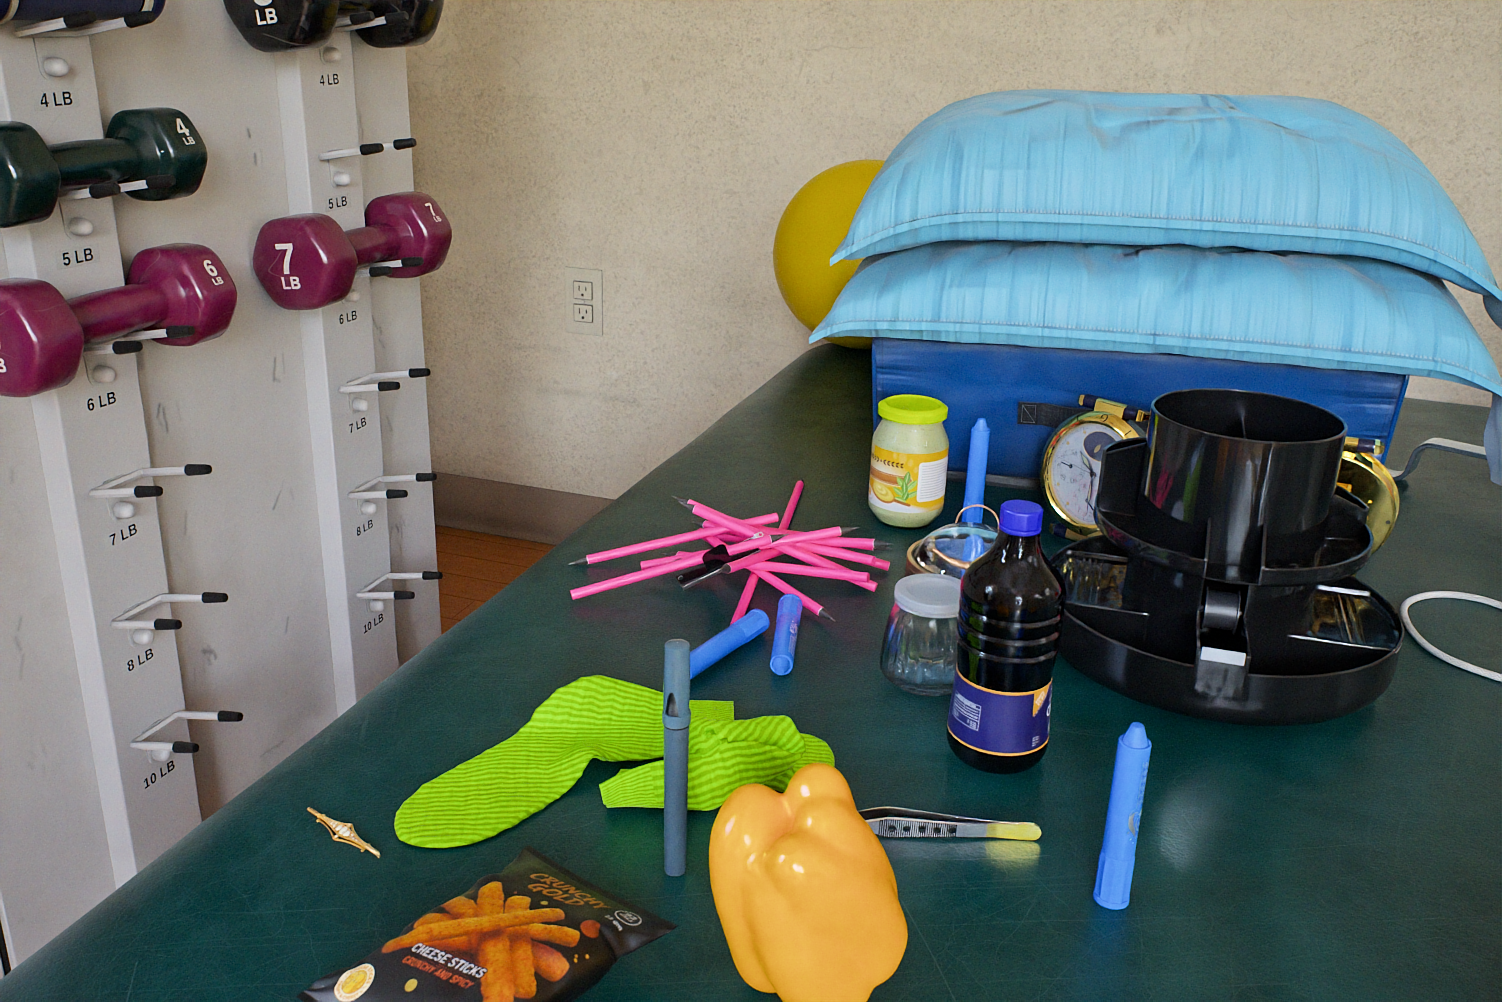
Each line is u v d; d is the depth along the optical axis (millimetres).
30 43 879
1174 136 1097
